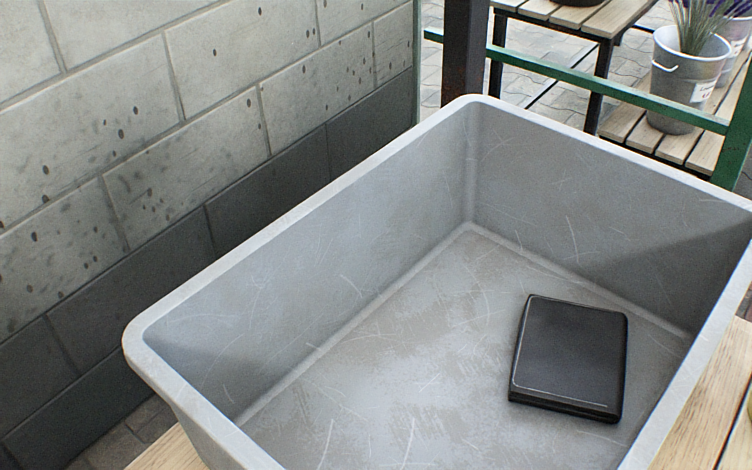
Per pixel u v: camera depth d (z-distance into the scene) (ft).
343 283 1.817
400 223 1.924
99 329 4.204
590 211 1.871
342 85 5.268
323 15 4.737
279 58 4.556
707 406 1.664
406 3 5.527
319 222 1.630
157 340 1.361
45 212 3.536
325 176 5.587
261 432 1.655
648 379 1.721
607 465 1.536
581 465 1.542
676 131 5.535
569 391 1.642
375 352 1.840
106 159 3.716
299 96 4.900
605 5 5.638
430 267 2.091
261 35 4.326
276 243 1.536
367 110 5.697
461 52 3.759
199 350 1.473
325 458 1.592
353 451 1.604
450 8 3.646
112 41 3.450
